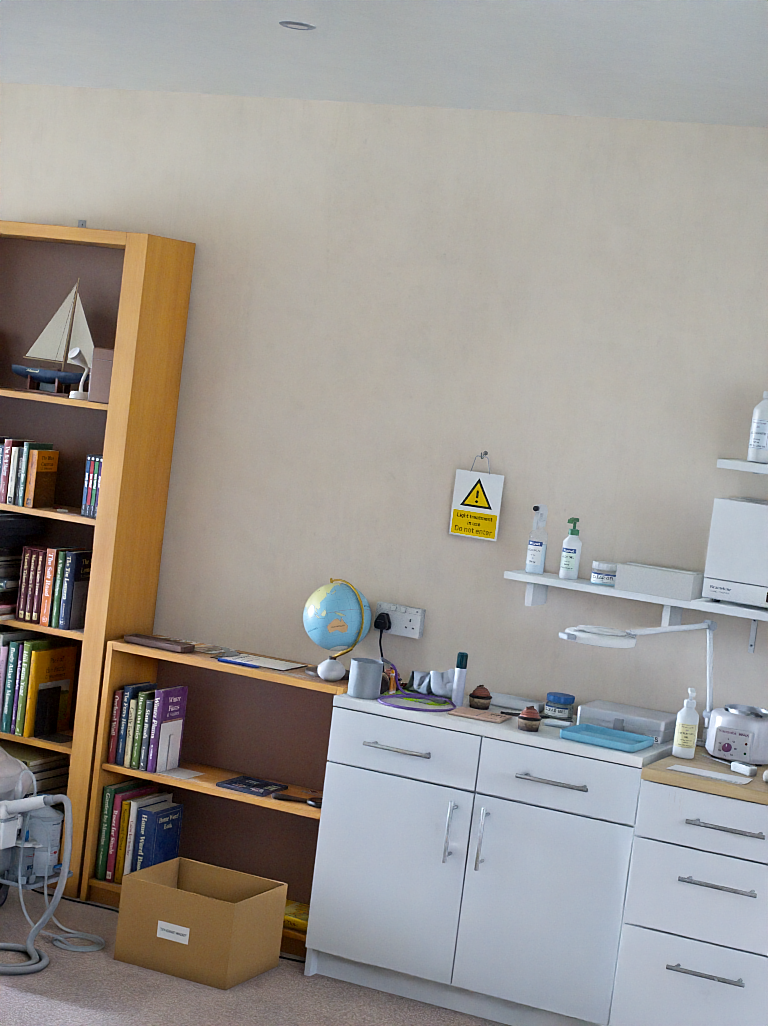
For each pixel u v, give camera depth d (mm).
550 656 5741
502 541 5798
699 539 5544
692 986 4998
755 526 5159
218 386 6196
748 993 4936
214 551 6213
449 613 5874
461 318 5839
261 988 5467
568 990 5269
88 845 6078
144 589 6210
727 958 4958
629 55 4527
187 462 6249
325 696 6025
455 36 4552
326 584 5878
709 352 5521
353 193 5983
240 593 6176
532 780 5256
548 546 5737
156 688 6166
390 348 5940
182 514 6261
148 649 5972
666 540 5585
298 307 6070
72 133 6411
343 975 5621
